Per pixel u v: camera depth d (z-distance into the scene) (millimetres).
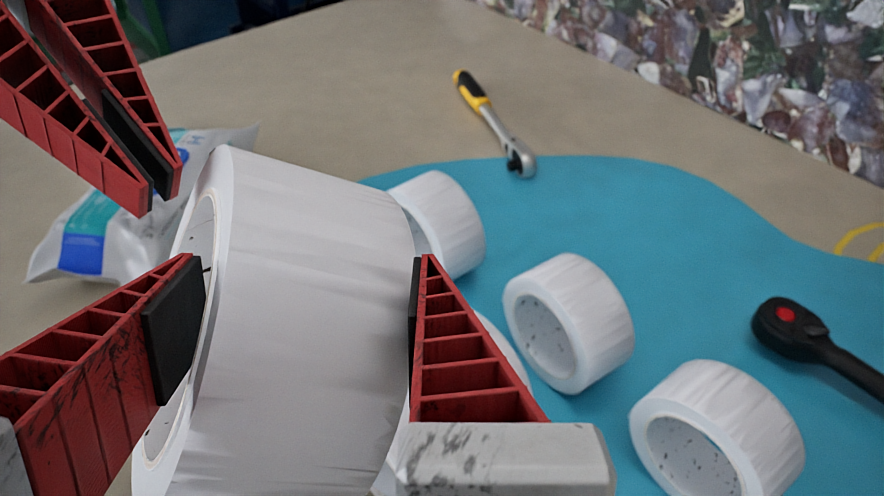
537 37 1098
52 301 669
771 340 558
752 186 768
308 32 1153
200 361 150
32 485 98
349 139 880
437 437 88
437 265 156
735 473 476
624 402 551
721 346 591
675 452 491
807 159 805
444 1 1235
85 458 113
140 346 134
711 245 693
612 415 542
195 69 1062
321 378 153
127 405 129
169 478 149
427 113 923
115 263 642
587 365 498
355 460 163
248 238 151
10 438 91
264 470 154
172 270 152
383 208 186
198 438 143
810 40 750
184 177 699
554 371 556
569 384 535
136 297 140
